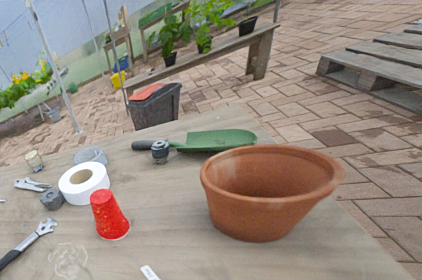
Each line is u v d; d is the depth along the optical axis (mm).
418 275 646
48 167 851
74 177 616
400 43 1228
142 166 555
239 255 293
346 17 1951
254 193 325
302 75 1629
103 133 2631
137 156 602
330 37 1832
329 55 1455
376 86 1183
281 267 262
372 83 1182
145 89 1777
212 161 312
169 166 504
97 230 450
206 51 1849
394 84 1183
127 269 357
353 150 1019
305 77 1591
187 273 308
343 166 986
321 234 267
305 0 2738
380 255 229
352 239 250
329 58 1435
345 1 2194
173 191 439
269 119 1443
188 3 3486
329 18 2088
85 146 831
